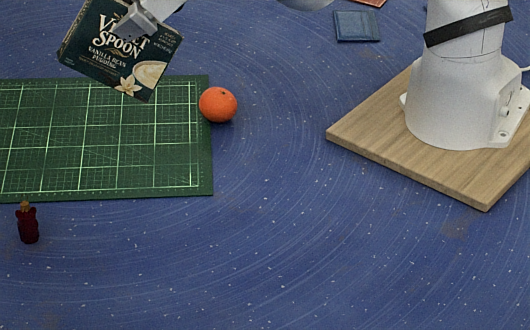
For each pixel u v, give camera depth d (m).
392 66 1.839
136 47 1.251
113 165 1.574
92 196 1.517
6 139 1.605
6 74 1.743
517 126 1.686
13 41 1.821
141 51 1.254
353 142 1.634
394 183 1.590
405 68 1.837
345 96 1.759
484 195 1.555
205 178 1.565
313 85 1.778
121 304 1.361
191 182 1.556
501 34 1.575
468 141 1.631
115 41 1.241
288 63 1.825
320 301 1.389
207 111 1.648
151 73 1.266
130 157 1.592
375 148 1.625
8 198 1.502
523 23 1.984
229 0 1.977
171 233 1.472
